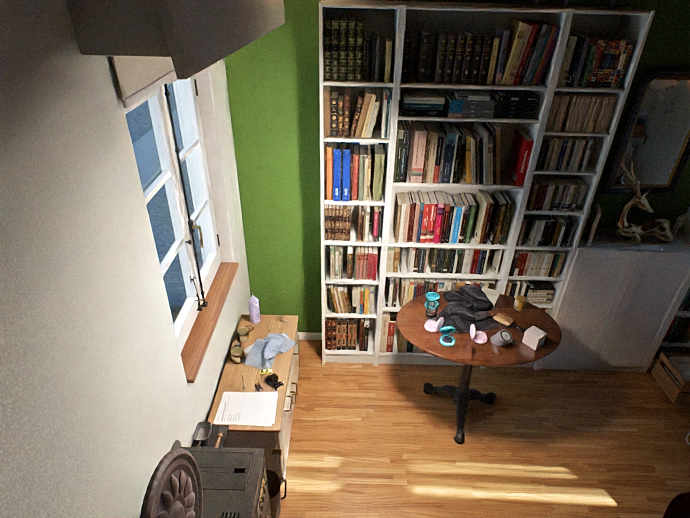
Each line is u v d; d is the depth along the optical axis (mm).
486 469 2808
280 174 3000
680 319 3279
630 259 2959
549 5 2411
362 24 2314
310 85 2704
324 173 2727
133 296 1578
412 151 2677
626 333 3290
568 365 3497
